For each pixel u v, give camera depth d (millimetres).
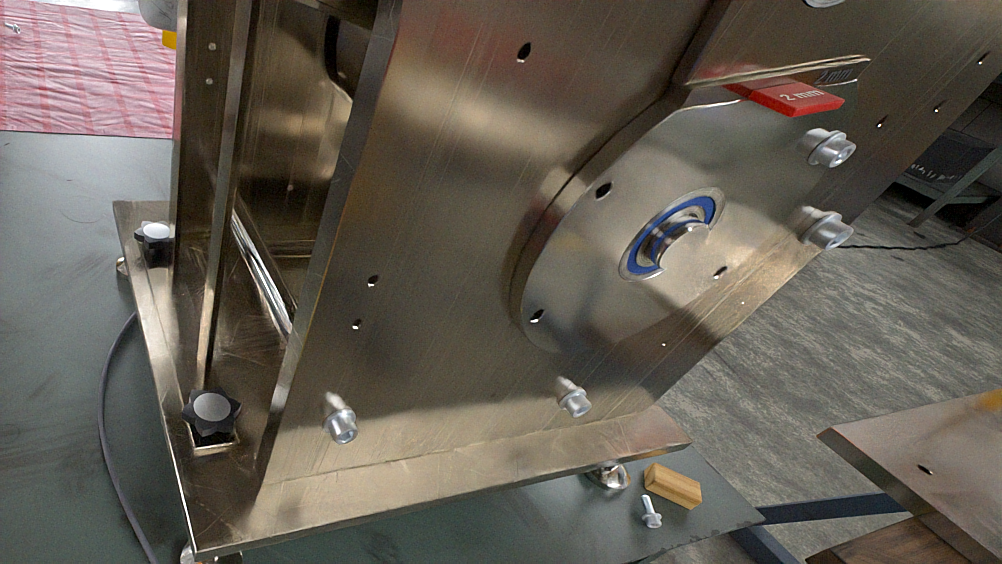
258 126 591
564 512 572
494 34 211
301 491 425
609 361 454
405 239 277
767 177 314
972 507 666
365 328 319
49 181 831
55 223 759
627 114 262
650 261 339
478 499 563
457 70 217
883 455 705
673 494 605
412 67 210
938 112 341
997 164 3628
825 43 258
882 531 642
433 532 525
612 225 301
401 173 245
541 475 485
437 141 239
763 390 1916
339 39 524
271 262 484
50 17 1351
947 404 819
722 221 332
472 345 369
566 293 336
